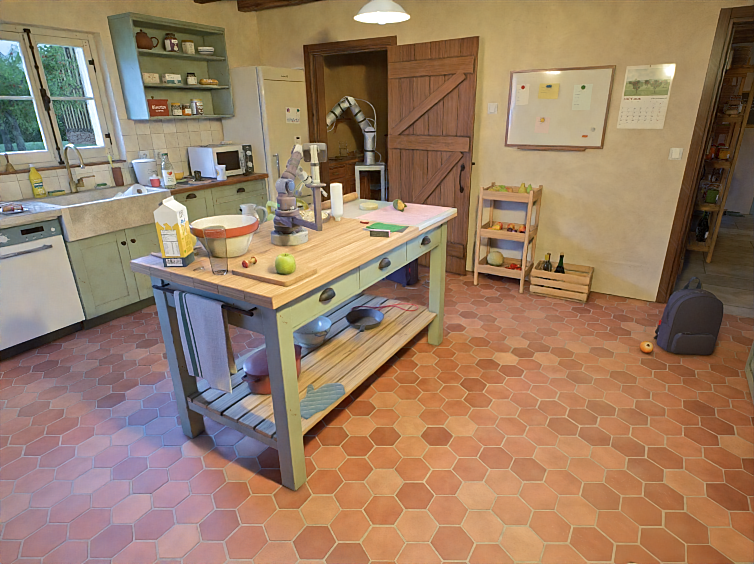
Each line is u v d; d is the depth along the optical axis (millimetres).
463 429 2234
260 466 2023
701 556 1589
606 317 3388
